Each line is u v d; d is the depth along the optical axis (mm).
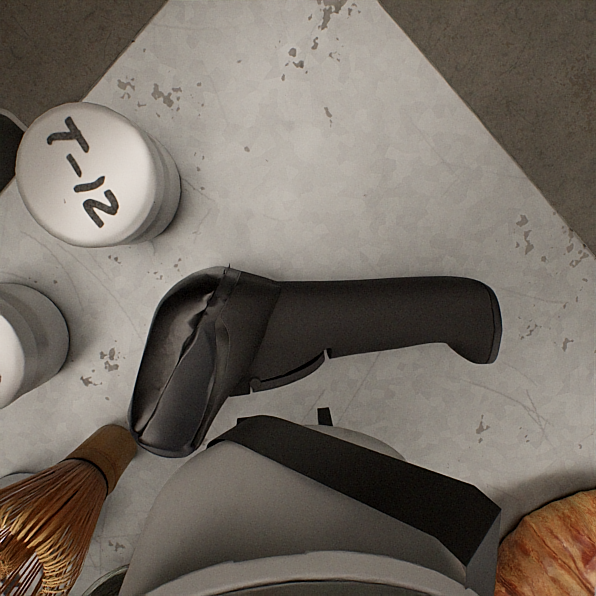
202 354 174
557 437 262
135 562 82
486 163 230
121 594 77
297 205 230
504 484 267
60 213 182
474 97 1030
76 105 175
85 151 177
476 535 62
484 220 235
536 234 238
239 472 89
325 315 196
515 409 258
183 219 229
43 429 249
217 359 176
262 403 251
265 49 215
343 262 237
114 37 975
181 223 230
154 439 178
